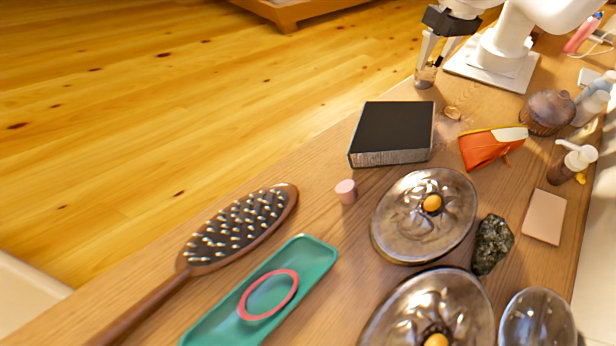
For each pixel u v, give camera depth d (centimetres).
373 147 33.1
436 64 50.1
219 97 101.6
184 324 22.2
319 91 117.4
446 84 54.8
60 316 20.8
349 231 30.5
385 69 140.5
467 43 67.9
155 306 21.8
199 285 24.1
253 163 87.7
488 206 37.6
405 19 184.8
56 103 84.2
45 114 81.2
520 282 31.7
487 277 31.1
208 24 128.2
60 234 63.7
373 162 35.5
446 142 43.8
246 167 86.2
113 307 21.8
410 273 29.2
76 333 20.4
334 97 117.3
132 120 86.9
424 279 25.5
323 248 27.9
